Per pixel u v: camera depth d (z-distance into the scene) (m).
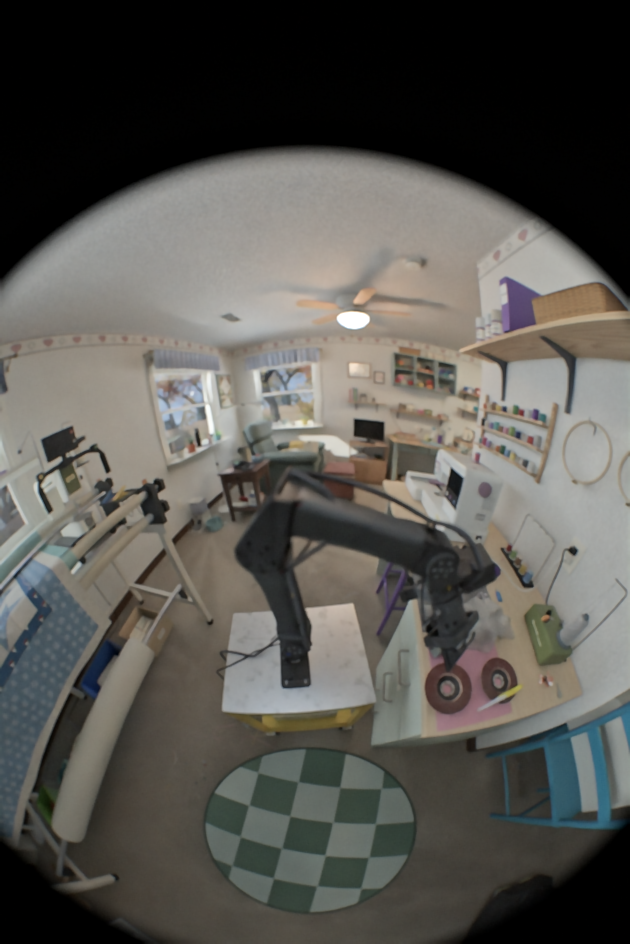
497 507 0.818
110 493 0.756
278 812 0.527
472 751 0.591
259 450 2.516
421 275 0.436
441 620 0.317
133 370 1.022
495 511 0.839
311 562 1.842
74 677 0.381
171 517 2.093
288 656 0.482
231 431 2.982
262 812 0.522
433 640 0.316
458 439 2.503
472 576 0.274
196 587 1.679
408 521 0.279
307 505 0.246
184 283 0.458
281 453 2.381
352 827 0.447
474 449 0.975
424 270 0.376
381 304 0.979
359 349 2.079
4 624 0.172
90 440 0.926
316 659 0.549
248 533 0.261
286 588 0.350
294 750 0.790
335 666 0.529
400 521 0.275
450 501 0.697
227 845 0.349
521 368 0.369
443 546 0.251
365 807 0.524
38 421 0.448
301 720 0.752
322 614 0.662
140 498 0.725
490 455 0.818
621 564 0.148
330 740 0.827
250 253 0.340
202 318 1.029
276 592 0.350
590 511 0.257
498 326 0.293
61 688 0.314
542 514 0.495
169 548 0.971
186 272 0.360
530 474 0.497
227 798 0.563
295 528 0.263
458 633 0.281
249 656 0.553
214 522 2.423
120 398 1.041
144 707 0.887
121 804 0.360
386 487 1.148
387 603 1.239
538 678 0.291
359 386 2.484
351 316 1.020
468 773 0.526
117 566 1.264
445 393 2.056
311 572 1.752
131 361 0.950
